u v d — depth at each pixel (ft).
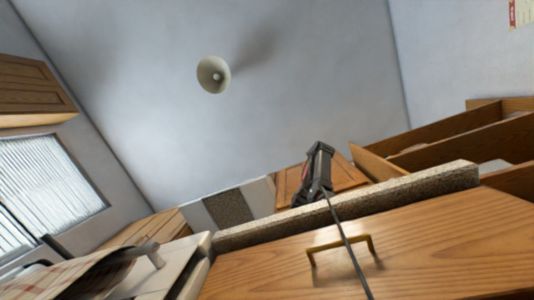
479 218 0.796
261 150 6.451
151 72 5.904
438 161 2.528
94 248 5.465
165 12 5.314
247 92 5.846
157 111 6.316
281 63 5.485
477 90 3.398
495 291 0.562
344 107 5.738
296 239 1.125
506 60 2.823
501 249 0.658
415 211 0.967
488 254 0.659
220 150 6.589
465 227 0.783
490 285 0.579
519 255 0.621
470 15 3.078
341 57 5.296
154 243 1.144
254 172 6.758
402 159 2.563
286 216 1.275
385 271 0.744
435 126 3.166
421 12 3.952
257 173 6.761
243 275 1.022
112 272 1.246
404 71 5.122
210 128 6.350
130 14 5.410
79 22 5.604
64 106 5.154
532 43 2.485
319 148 2.255
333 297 0.729
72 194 5.539
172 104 6.189
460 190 1.061
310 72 5.496
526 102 2.656
